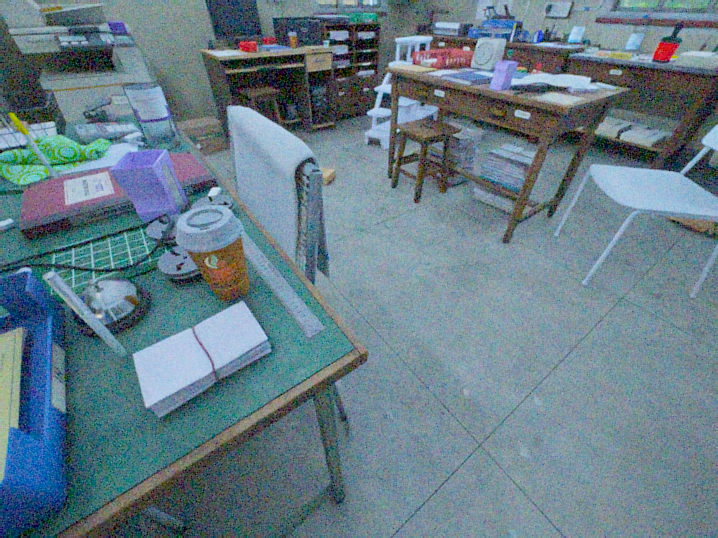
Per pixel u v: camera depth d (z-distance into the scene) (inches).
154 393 11.77
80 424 11.89
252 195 28.72
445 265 64.36
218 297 16.86
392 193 88.47
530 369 46.19
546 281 60.83
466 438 38.82
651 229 75.09
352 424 40.03
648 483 35.29
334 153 111.56
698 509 33.50
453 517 32.86
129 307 15.21
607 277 61.82
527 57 110.17
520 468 36.35
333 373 13.65
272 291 17.39
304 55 109.51
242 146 27.37
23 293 14.82
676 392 43.58
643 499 34.14
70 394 12.79
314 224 20.29
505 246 69.50
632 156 110.99
